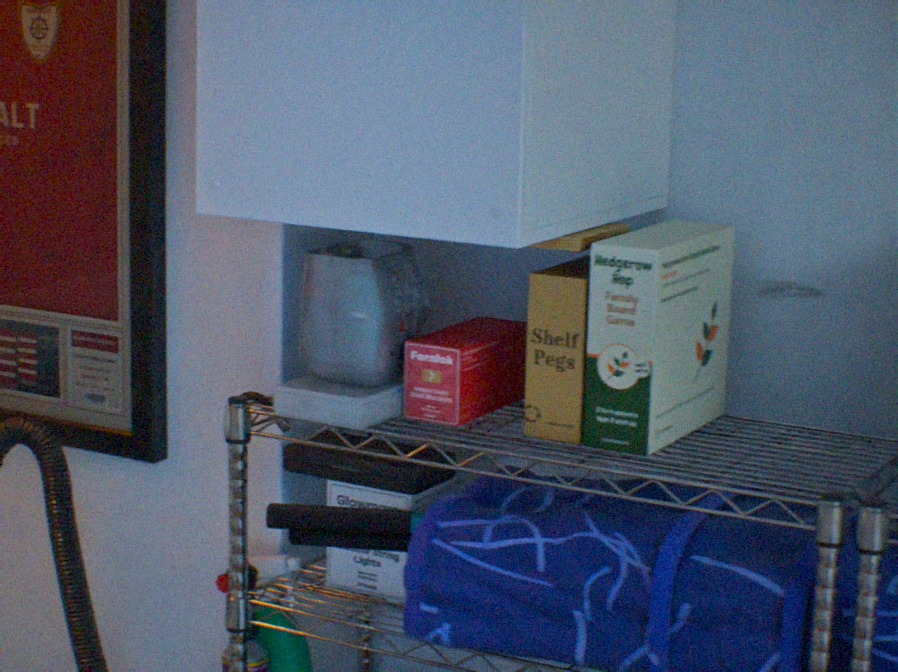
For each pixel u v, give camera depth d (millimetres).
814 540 2210
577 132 2277
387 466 2490
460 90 2179
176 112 2618
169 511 2741
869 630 2091
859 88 2396
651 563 2229
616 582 2235
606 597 2235
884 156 2395
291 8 2270
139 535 2776
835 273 2452
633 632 2238
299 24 2268
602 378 2289
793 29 2425
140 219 2632
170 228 2655
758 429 2426
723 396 2481
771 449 2323
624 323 2263
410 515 2381
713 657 2197
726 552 2223
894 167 2391
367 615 2815
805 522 2271
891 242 2409
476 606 2295
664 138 2513
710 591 2197
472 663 2820
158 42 2590
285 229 2570
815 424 2500
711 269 2388
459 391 2387
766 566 2177
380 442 2600
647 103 2450
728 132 2491
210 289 2639
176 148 2628
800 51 2425
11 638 2940
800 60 2427
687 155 2524
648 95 2450
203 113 2357
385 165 2243
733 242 2514
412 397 2421
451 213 2211
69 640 2880
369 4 2218
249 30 2304
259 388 2626
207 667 2756
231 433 2461
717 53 2480
